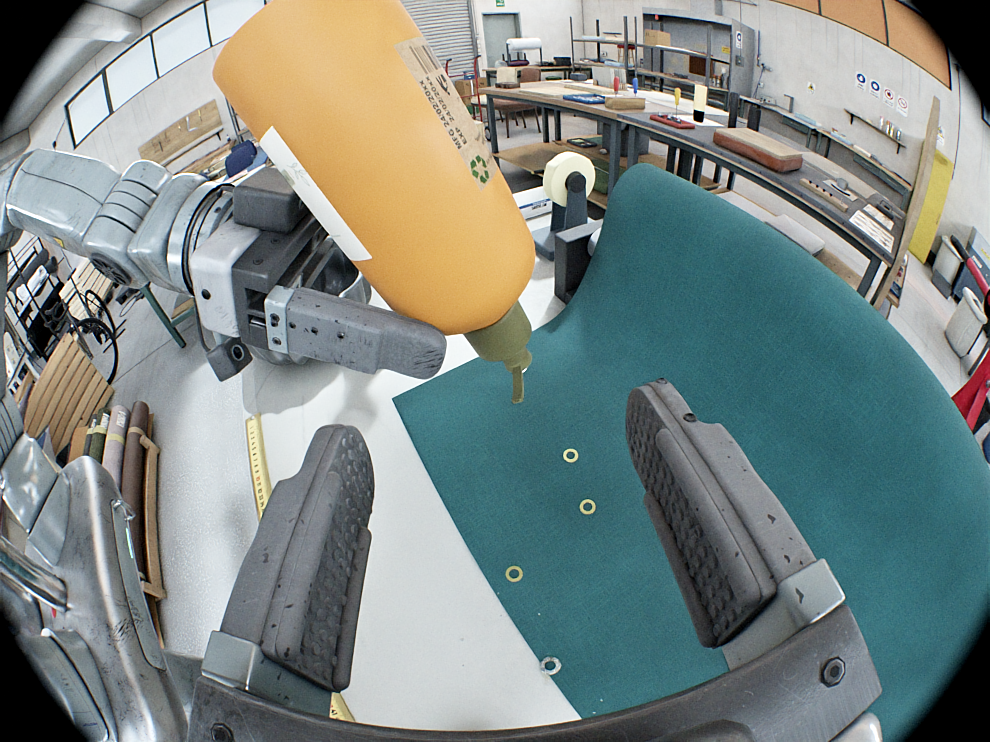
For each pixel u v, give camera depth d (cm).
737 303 32.4
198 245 13.7
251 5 269.4
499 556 33.8
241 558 109.3
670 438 7.9
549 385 47.0
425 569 33.5
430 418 45.3
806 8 164.6
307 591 5.5
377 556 34.5
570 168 56.1
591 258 49.5
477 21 488.6
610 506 36.0
